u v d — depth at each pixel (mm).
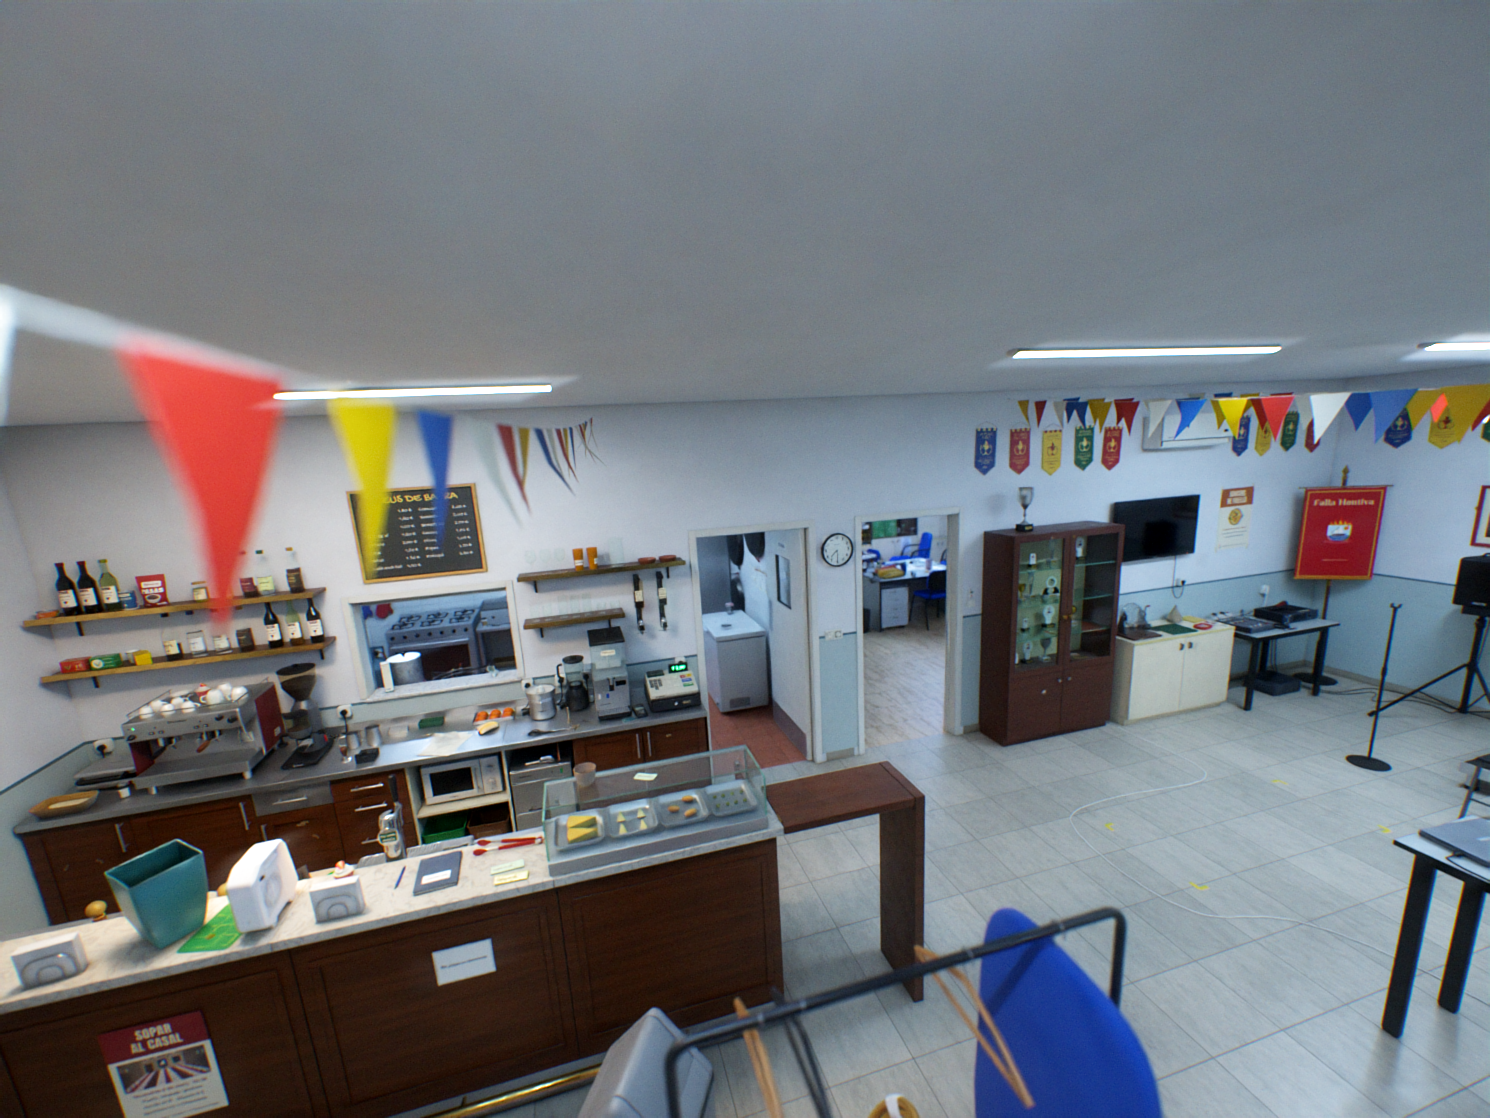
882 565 9193
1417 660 5801
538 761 4061
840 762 5249
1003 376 3832
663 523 4514
